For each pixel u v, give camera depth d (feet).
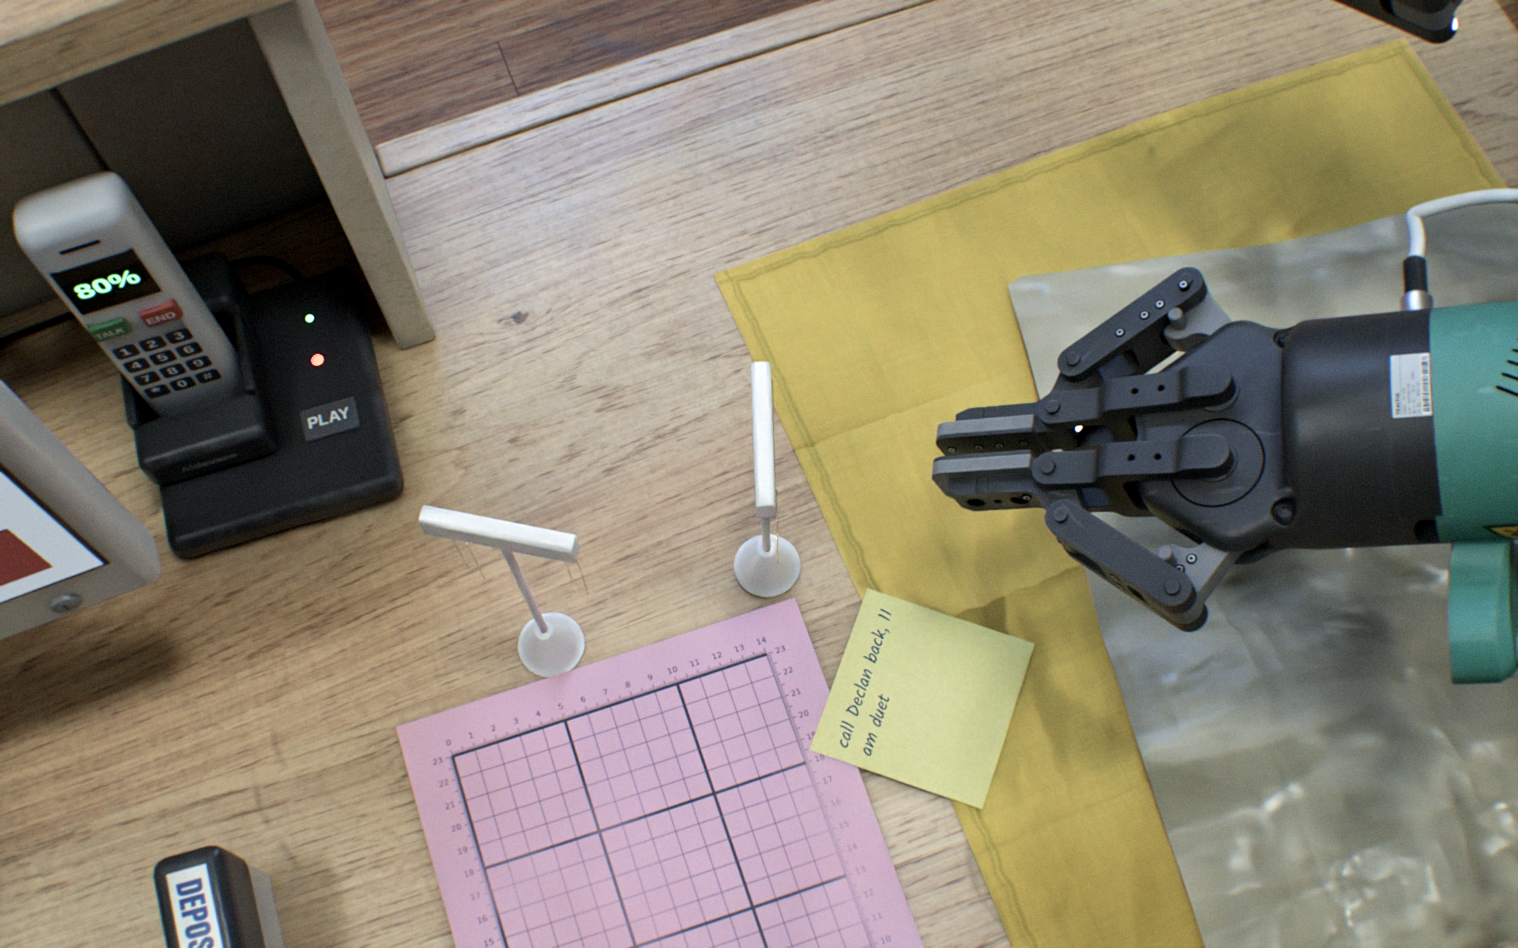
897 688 2.177
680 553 2.272
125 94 2.145
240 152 2.355
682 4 5.784
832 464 2.319
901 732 2.152
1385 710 2.086
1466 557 1.537
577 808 2.119
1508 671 1.490
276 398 2.311
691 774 2.135
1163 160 2.520
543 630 2.137
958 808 2.114
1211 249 2.452
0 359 2.424
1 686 2.209
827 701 2.170
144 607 2.254
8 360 2.423
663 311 2.429
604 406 2.367
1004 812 2.110
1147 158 2.522
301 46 1.740
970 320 2.409
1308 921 2.017
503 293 2.447
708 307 2.430
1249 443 1.630
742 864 2.085
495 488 2.318
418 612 2.244
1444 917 1.974
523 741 2.157
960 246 2.461
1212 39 2.621
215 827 2.124
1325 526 1.560
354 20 5.796
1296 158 2.519
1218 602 2.208
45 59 1.576
